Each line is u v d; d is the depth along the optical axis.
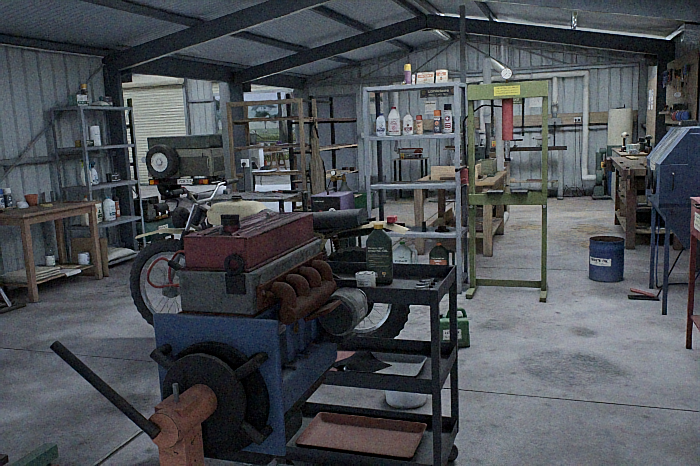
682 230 4.656
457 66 12.034
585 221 8.857
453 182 5.468
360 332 4.061
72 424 3.261
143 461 2.862
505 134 5.147
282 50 9.787
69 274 6.180
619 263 5.567
